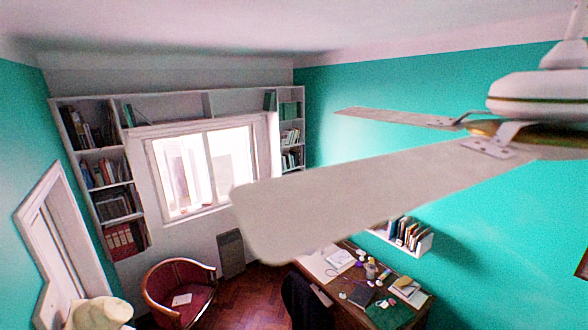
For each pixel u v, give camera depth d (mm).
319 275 2469
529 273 1610
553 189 1423
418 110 1956
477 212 1778
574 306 1467
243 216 238
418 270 2304
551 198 1439
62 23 1091
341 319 2247
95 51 1940
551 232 1474
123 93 2164
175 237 2810
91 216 2086
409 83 1965
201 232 2992
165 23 1158
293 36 1615
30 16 972
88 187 1981
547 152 425
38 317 815
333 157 2905
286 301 2603
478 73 1585
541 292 1581
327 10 1044
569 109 403
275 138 3044
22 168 1057
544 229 1497
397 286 2208
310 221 235
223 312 2910
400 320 1930
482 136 504
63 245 1615
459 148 421
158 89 2316
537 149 429
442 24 1415
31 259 919
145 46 1791
